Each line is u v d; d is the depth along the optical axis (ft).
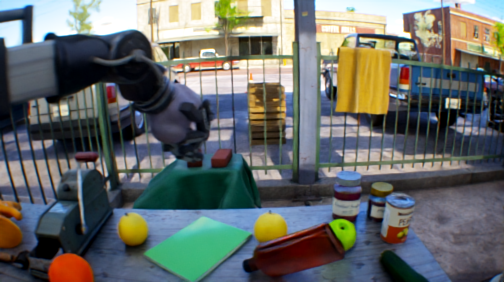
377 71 7.655
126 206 8.327
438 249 5.745
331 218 2.765
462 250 5.517
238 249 2.366
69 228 2.060
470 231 6.145
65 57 0.829
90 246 2.309
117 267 2.078
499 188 8.106
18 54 0.681
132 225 2.296
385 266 2.025
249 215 2.886
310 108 7.886
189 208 6.351
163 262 2.135
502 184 8.360
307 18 7.126
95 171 2.618
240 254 2.302
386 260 1.957
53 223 1.966
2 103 0.644
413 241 2.273
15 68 0.684
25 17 0.706
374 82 7.779
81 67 0.894
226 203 5.863
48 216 2.017
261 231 2.306
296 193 8.643
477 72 7.723
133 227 2.295
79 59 0.878
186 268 2.079
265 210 2.970
